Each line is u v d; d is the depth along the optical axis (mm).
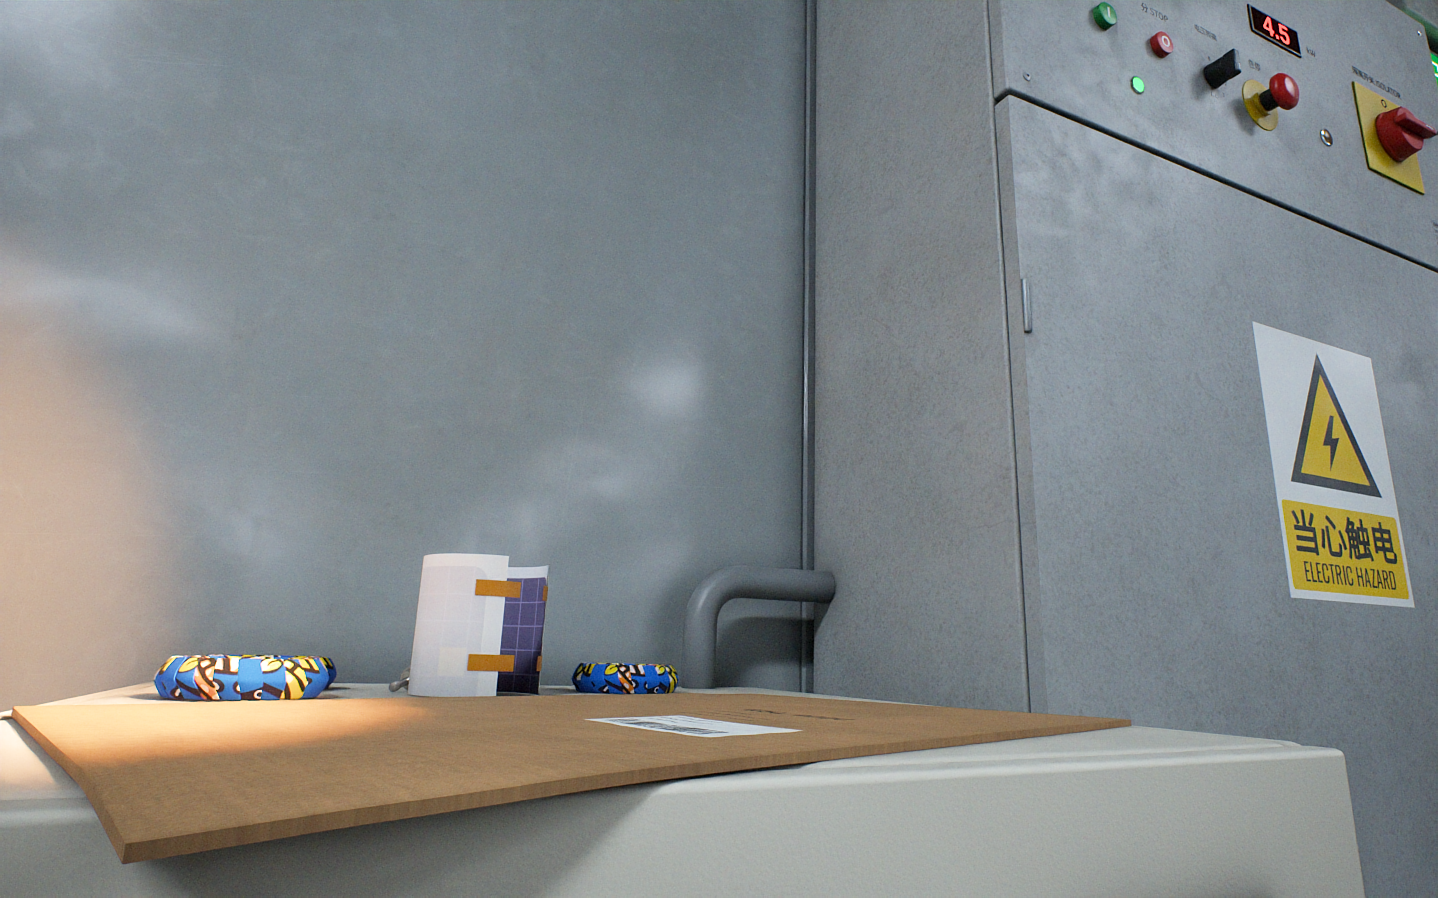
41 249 642
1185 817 284
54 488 613
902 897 228
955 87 755
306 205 739
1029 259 657
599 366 833
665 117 936
